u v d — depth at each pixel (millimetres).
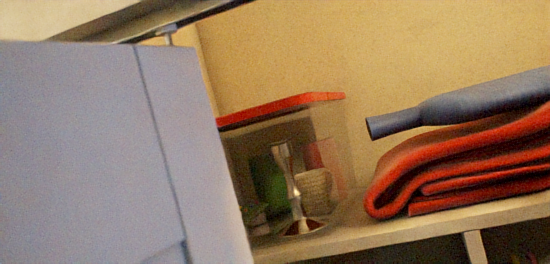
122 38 416
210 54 1109
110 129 323
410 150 691
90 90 316
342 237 662
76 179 292
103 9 382
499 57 936
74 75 308
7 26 411
